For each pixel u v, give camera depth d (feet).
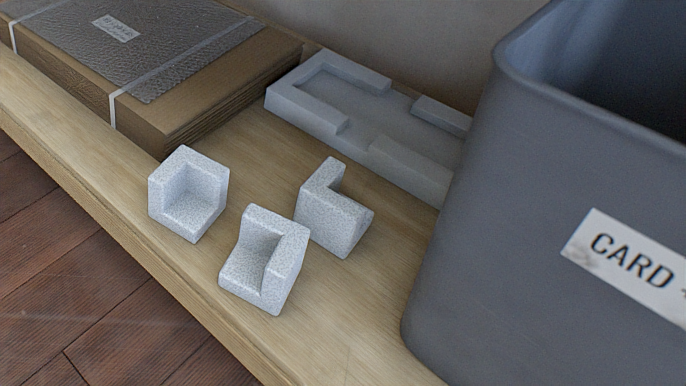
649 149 1.052
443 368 1.784
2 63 3.255
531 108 1.196
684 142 1.629
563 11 1.486
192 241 2.236
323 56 3.069
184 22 3.224
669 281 1.120
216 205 2.298
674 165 1.031
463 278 1.554
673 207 1.063
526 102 1.199
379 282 2.109
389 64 3.290
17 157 3.558
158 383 2.448
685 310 1.115
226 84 2.755
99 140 2.734
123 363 2.518
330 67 3.019
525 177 1.276
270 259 1.910
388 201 2.423
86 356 2.544
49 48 3.013
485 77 2.891
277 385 1.937
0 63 3.255
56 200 3.275
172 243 2.252
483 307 1.543
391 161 2.456
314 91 2.906
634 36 1.635
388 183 2.506
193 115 2.572
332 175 2.215
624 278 1.184
